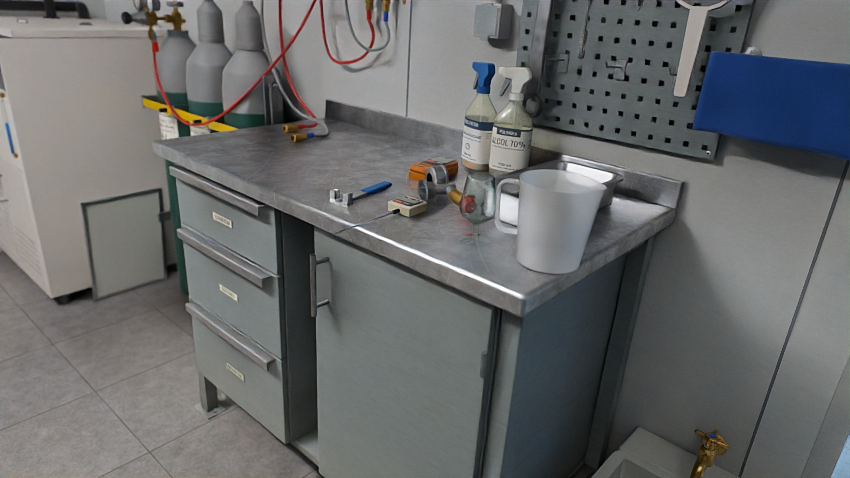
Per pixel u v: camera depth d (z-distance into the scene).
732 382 1.303
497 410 1.014
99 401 1.938
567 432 1.388
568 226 0.890
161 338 2.300
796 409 1.227
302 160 1.467
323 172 1.381
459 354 1.013
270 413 1.559
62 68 2.203
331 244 1.182
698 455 1.301
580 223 0.895
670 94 1.217
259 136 1.678
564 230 0.893
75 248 2.431
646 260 1.307
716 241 1.249
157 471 1.675
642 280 1.329
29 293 2.566
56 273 2.405
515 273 0.925
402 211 1.136
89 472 1.658
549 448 1.327
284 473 1.694
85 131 2.327
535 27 1.341
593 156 1.388
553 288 0.917
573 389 1.329
